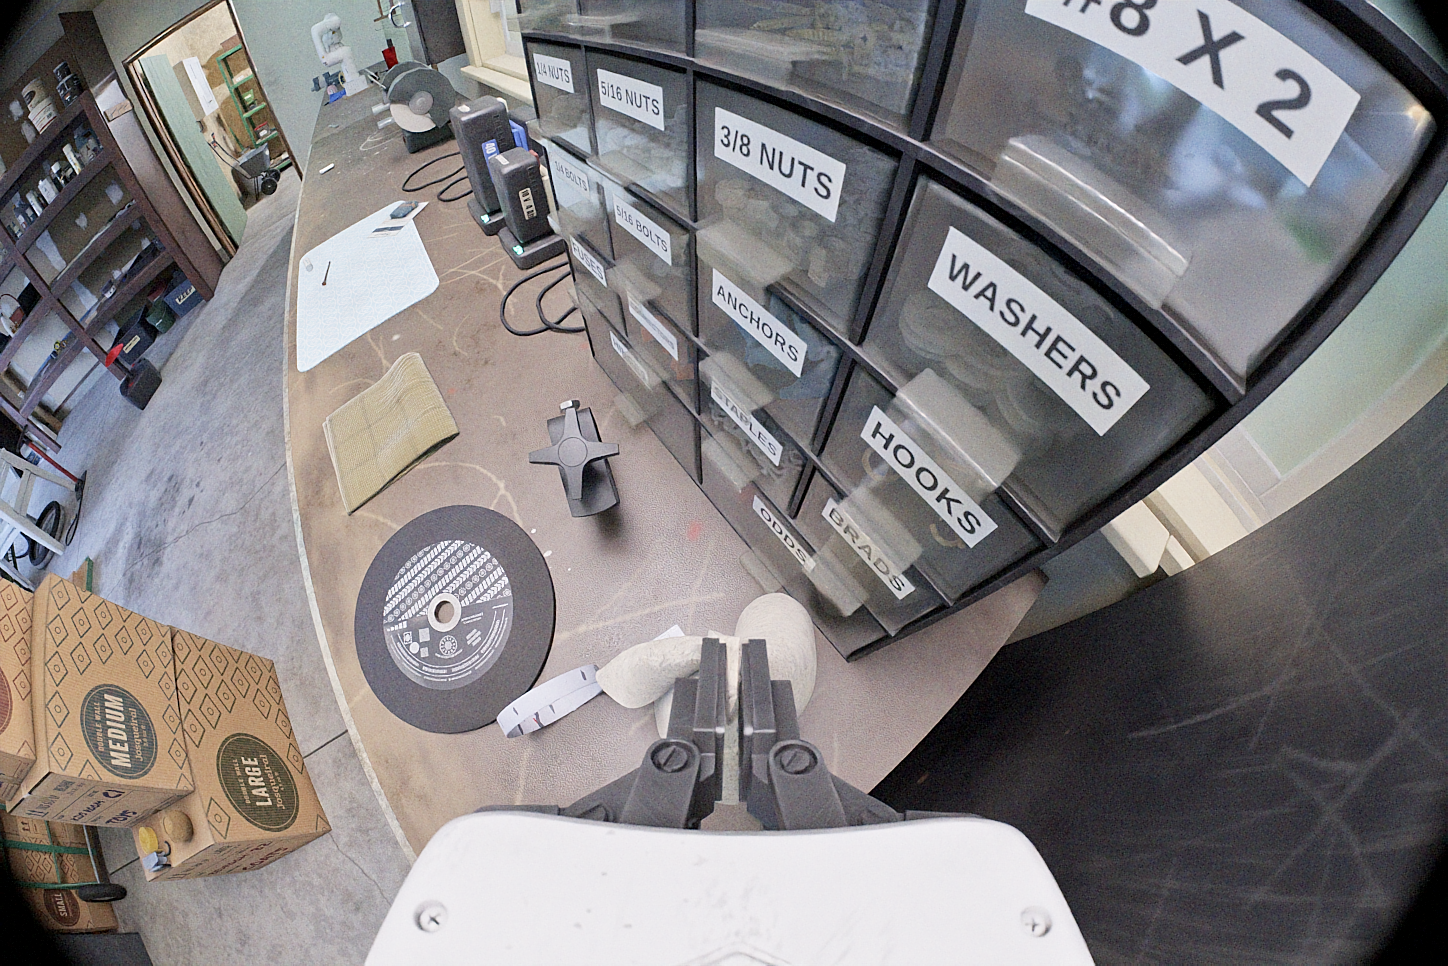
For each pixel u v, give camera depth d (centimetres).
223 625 105.7
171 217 160.3
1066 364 9.4
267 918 55.1
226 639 103.3
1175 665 16.5
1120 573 30.0
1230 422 6.1
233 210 249.6
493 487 41.4
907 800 30.2
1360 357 11.9
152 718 44.5
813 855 5.1
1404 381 8.6
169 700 52.5
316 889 67.3
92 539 109.2
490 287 57.0
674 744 9.2
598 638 34.8
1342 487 10.0
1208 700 12.2
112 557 107.6
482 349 50.8
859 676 33.6
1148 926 6.0
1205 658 14.4
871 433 17.6
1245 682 10.7
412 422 43.4
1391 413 10.1
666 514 40.6
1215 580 17.9
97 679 33.5
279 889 62.9
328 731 95.6
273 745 80.7
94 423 151.7
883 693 32.8
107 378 176.5
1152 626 21.4
